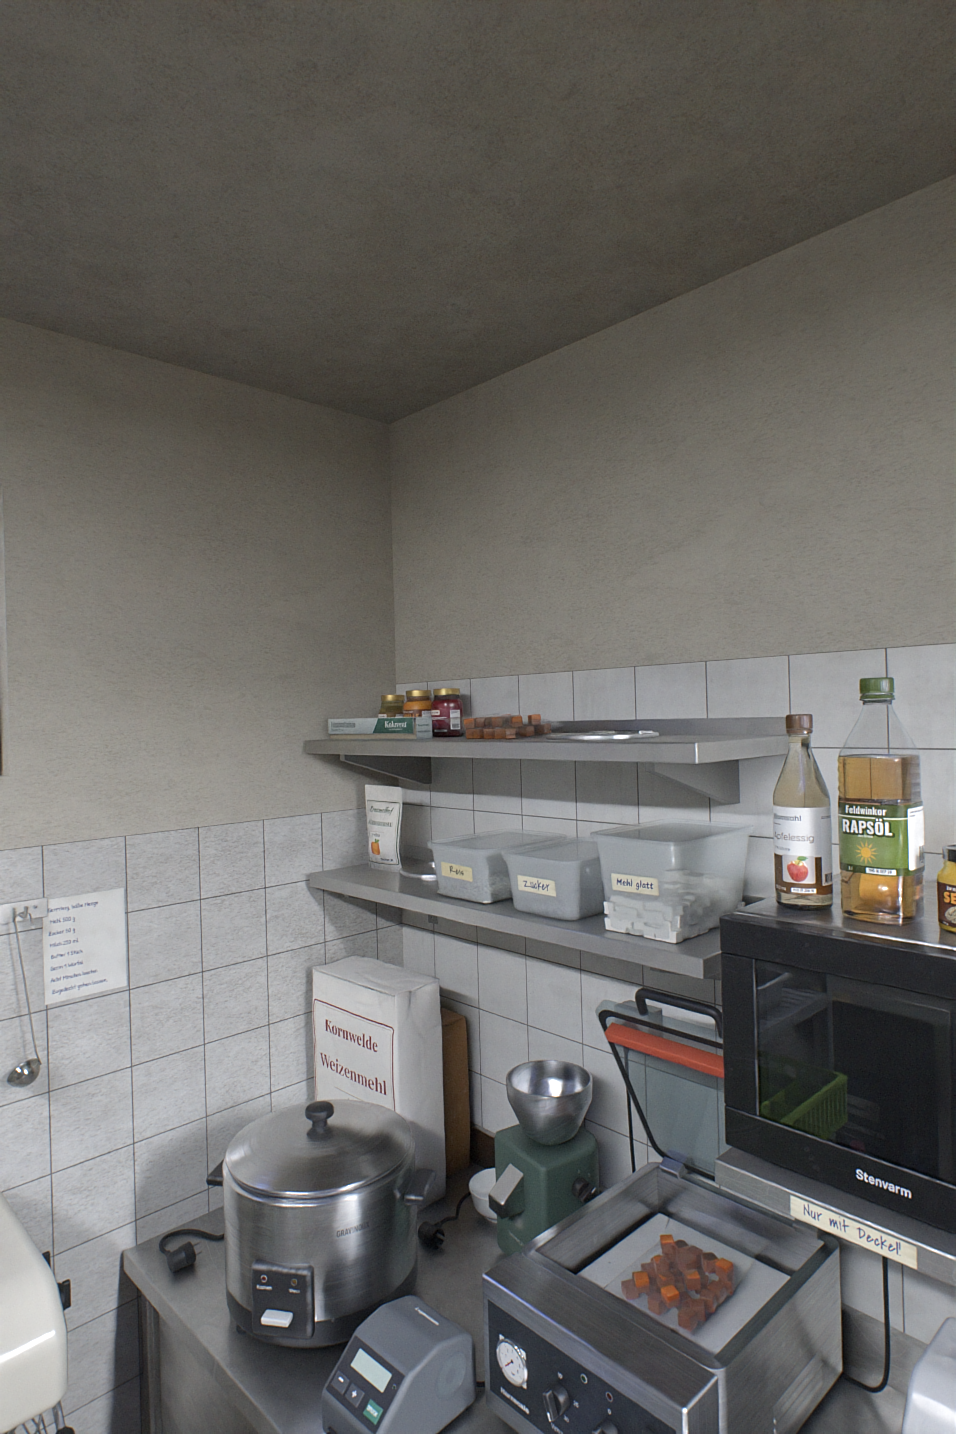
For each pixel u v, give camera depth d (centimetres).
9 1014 148.4
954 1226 82.0
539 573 173.9
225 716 177.7
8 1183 147.8
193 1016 171.7
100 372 161.2
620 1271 130.2
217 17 87.2
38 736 152.5
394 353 168.8
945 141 109.5
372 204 119.6
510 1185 148.1
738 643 141.5
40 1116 151.6
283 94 98.1
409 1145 144.3
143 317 151.0
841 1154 89.9
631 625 157.4
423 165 111.4
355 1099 175.1
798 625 133.9
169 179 112.9
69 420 157.2
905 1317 124.2
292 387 184.6
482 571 186.2
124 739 163.1
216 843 175.8
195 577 173.7
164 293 142.8
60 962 154.1
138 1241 163.2
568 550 168.1
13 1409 104.1
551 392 170.5
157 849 167.2
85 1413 155.9
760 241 131.8
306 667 191.7
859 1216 87.6
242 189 115.4
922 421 120.0
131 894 163.5
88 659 158.7
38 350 153.7
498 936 184.8
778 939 94.6
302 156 109.0
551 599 171.7
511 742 141.9
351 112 101.3
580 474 165.5
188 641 172.4
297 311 150.3
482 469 185.5
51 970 153.0
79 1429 155.2
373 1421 110.6
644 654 155.4
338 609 198.0
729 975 99.2
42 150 106.6
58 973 153.8
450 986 196.8
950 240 116.9
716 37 91.5
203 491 175.2
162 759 168.2
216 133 104.3
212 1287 148.9
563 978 171.3
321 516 195.2
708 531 145.2
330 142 106.5
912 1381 94.7
